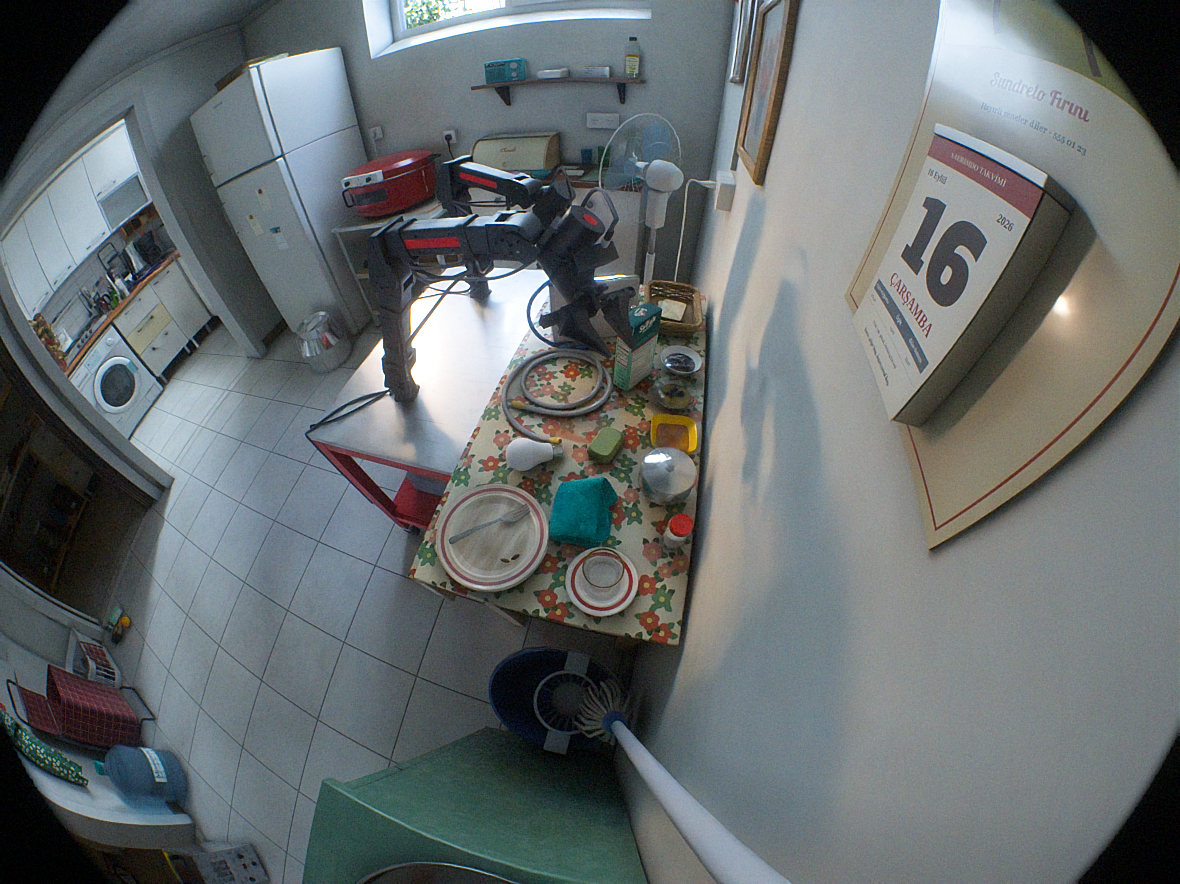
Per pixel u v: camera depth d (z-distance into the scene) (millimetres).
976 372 95
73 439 749
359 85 1203
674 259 1944
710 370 812
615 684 709
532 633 1167
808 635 192
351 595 1202
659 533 605
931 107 87
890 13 78
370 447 768
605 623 522
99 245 960
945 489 108
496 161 1413
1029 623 55
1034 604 56
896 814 68
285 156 1078
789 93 314
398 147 1563
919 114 99
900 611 121
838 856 79
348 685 1009
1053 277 52
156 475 1312
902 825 62
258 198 1209
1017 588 65
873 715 111
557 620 525
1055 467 57
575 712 903
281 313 1960
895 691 105
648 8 947
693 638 467
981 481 89
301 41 862
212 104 678
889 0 70
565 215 453
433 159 1479
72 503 1080
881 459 162
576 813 428
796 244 322
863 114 160
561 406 746
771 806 147
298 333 1691
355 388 878
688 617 531
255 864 439
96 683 478
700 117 1255
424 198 1524
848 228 209
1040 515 62
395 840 234
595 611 519
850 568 170
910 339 122
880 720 105
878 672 120
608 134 1421
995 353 85
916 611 111
